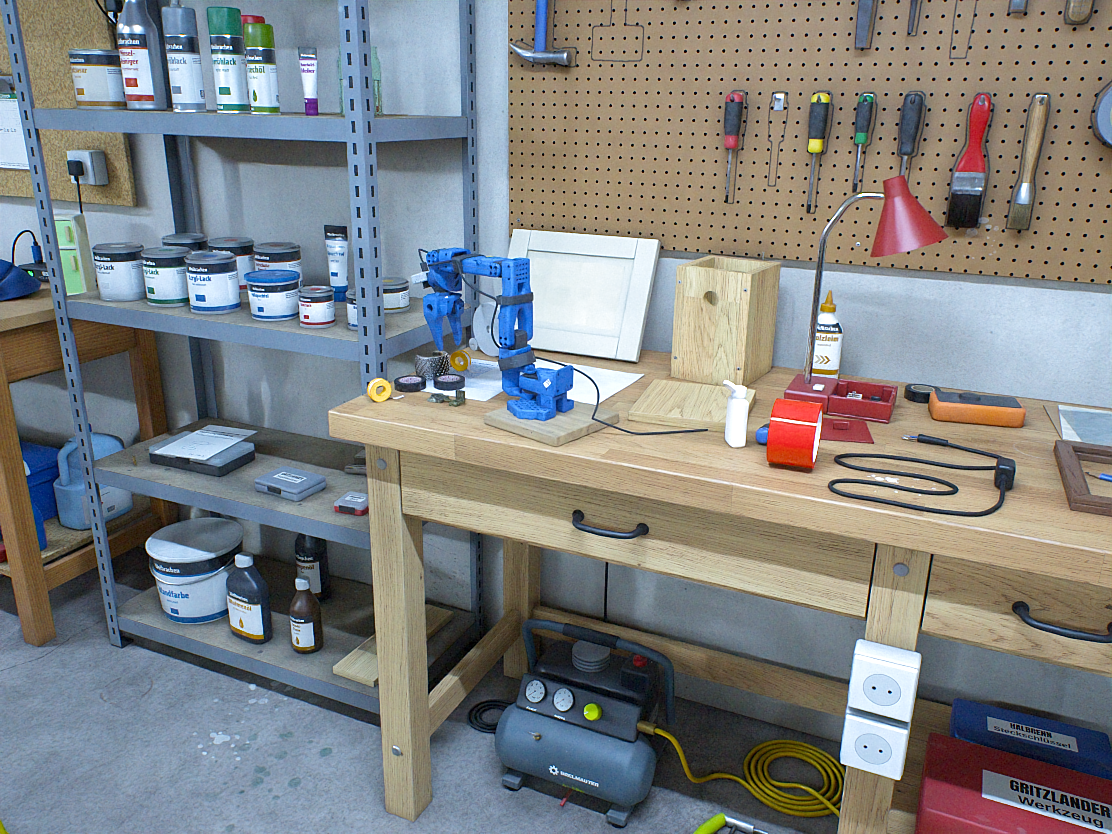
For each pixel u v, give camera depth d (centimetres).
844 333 182.6
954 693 195.1
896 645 130.5
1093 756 168.7
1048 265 162.1
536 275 198.9
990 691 191.7
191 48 185.1
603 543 146.4
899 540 121.8
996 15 154.6
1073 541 113.9
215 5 222.4
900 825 159.7
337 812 187.4
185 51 184.6
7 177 265.5
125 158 244.4
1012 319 169.2
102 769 198.7
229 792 192.5
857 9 162.9
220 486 214.8
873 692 128.6
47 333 232.4
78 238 237.1
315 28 212.7
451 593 246.2
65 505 259.0
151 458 226.9
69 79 244.4
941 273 171.9
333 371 240.7
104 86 196.2
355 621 237.0
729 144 175.0
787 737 211.4
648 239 189.5
